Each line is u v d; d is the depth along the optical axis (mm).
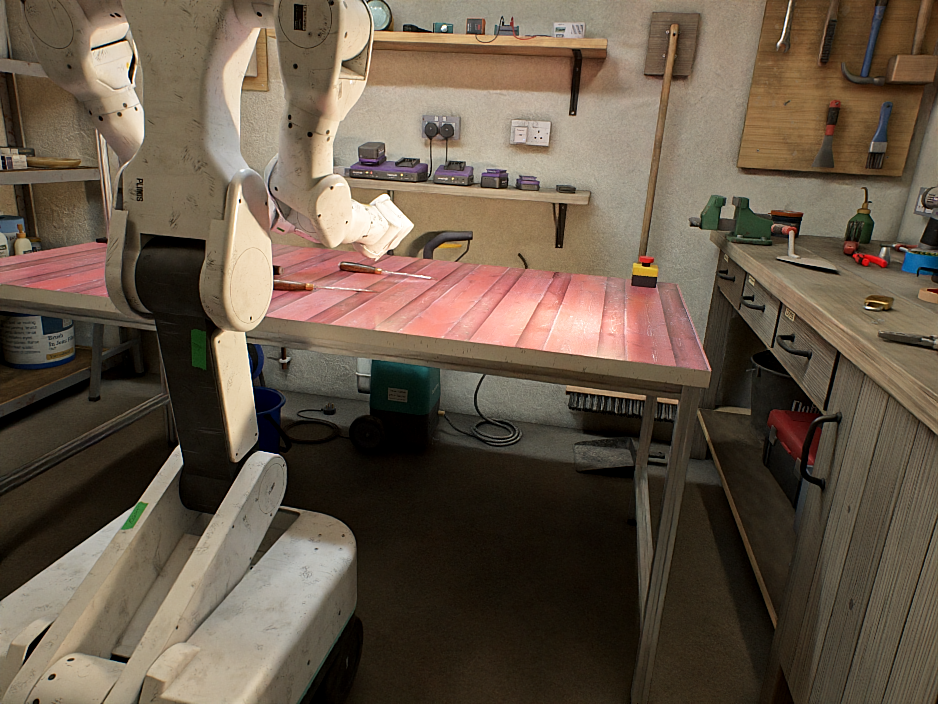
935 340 1027
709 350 2508
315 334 1345
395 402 2482
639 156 2498
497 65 2503
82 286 1504
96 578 1095
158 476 1239
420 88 2581
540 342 1293
